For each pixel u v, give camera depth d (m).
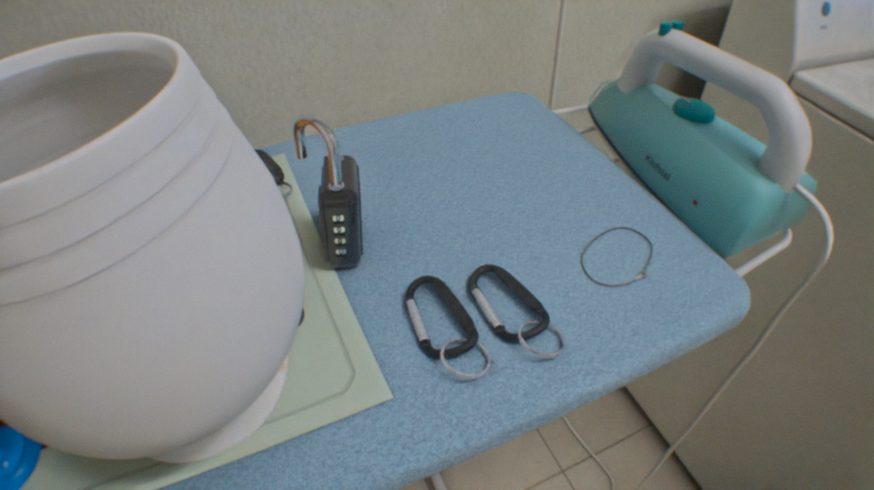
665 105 0.450
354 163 0.352
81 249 0.137
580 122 0.833
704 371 0.941
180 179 0.159
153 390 0.168
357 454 0.269
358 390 0.297
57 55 0.192
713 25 0.805
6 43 0.405
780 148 0.350
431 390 0.300
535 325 0.335
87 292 0.142
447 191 0.440
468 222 0.410
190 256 0.165
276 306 0.211
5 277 0.128
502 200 0.431
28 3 0.394
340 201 0.323
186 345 0.171
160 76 0.214
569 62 0.735
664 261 0.379
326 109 0.622
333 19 0.547
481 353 0.319
